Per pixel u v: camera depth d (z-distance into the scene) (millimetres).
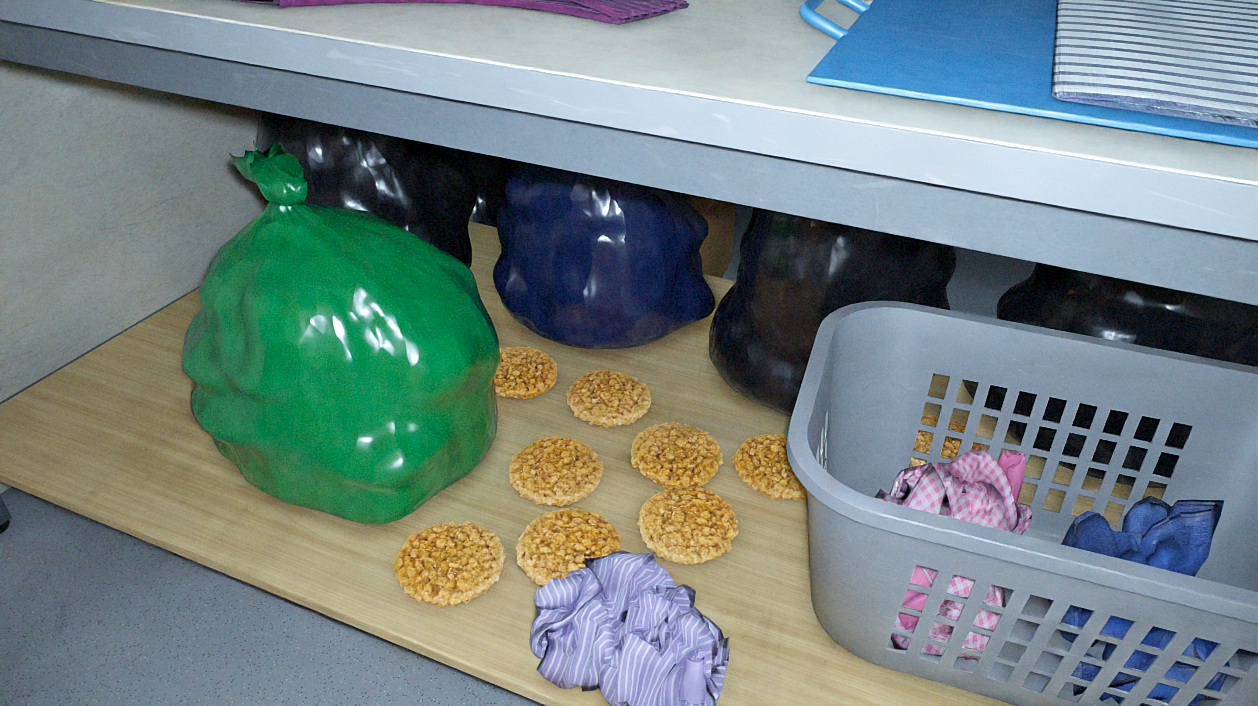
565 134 567
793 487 1155
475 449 1144
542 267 1368
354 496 1058
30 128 1314
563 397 1332
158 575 1277
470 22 593
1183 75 483
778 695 915
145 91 1478
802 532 1111
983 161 435
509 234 1425
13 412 1265
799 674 937
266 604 1239
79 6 625
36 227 1360
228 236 1727
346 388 1007
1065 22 586
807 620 997
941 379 1400
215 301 1011
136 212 1519
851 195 512
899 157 451
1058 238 479
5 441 1212
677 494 1135
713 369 1405
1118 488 1197
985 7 630
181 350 1407
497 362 1131
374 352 1006
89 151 1411
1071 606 931
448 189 1500
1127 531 1019
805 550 1086
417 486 1062
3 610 1218
